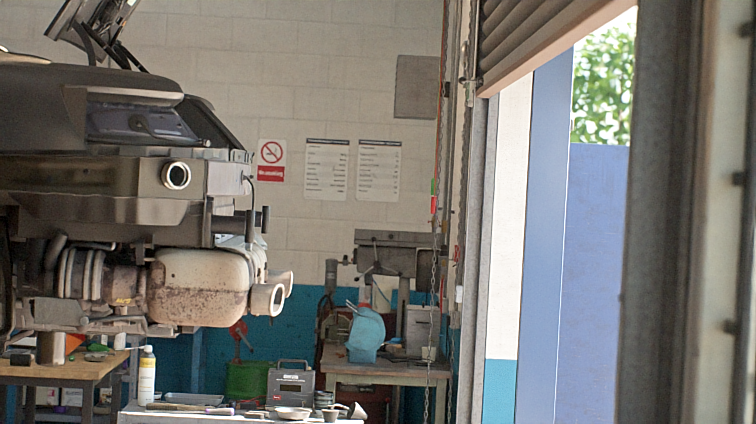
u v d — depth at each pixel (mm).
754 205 2656
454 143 10814
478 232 7861
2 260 5392
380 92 12693
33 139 4852
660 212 3290
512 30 6540
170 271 5176
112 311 5462
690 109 3186
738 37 3123
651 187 3289
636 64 3299
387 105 12692
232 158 5318
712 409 3130
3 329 5396
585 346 9279
